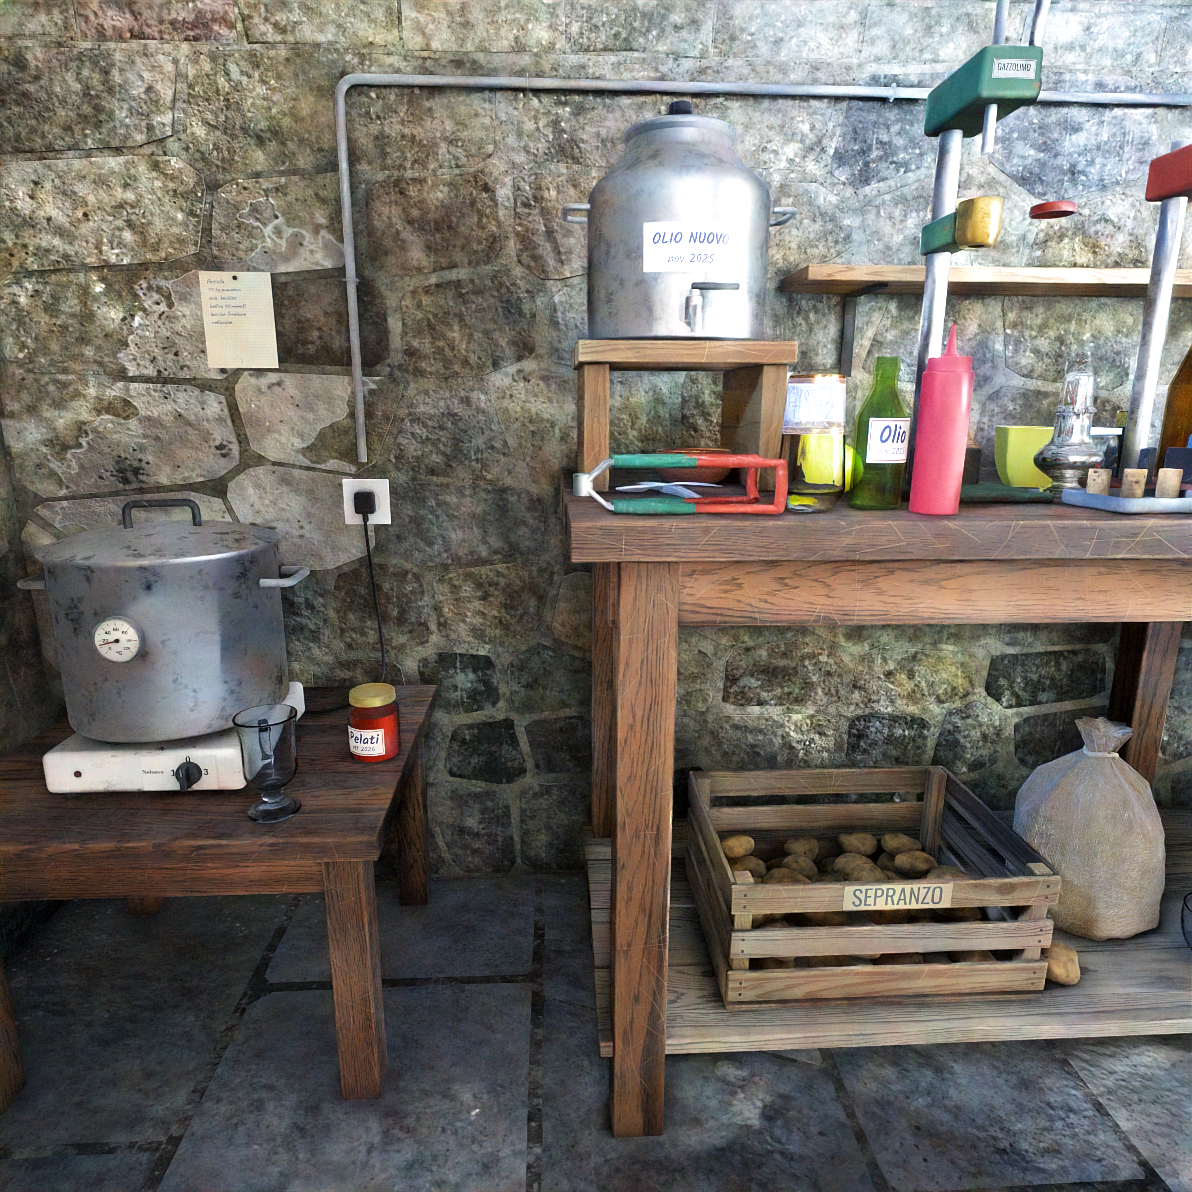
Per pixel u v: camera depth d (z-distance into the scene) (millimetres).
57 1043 1230
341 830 1019
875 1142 1069
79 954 1428
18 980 1363
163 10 1268
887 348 1456
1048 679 1630
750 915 1070
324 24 1285
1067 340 1471
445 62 1310
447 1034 1250
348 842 1003
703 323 1042
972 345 1462
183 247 1352
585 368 1056
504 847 1655
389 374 1423
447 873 1666
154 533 1090
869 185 1392
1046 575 927
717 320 1046
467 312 1401
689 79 1337
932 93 1052
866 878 1165
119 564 997
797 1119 1103
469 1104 1125
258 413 1425
